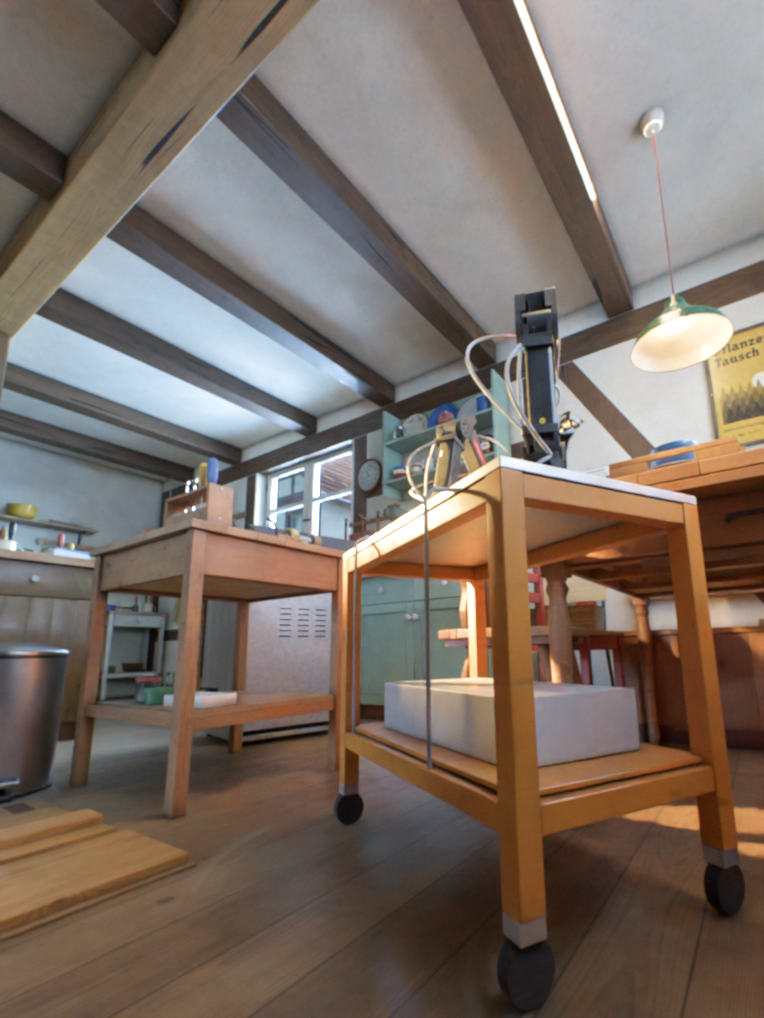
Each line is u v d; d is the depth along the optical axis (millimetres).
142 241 2301
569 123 1937
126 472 5505
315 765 1779
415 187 2217
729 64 1774
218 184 2182
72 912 779
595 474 2822
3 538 2658
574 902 779
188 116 1736
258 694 1824
